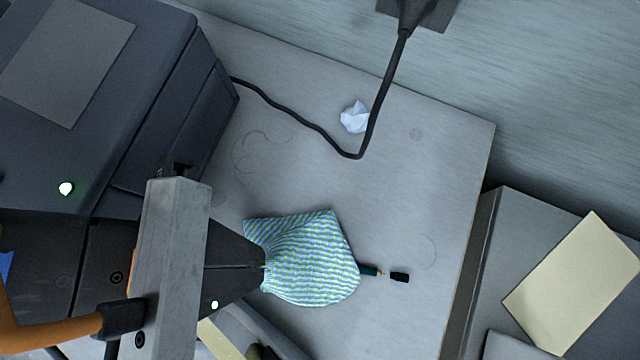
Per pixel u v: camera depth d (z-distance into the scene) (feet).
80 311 0.454
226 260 0.689
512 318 1.125
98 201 0.730
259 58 1.348
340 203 1.150
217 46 1.380
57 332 0.281
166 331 0.377
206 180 1.206
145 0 0.841
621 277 1.137
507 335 1.008
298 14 1.174
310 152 1.212
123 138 0.733
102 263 0.465
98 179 0.705
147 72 0.775
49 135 0.741
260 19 1.313
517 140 1.250
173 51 0.794
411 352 1.000
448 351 1.224
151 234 0.408
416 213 1.123
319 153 1.209
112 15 0.833
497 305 1.140
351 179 1.173
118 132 0.732
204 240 0.455
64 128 0.744
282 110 1.239
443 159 1.173
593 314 1.109
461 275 1.349
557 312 1.117
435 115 1.225
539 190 1.526
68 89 0.775
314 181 1.179
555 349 1.086
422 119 1.223
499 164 1.480
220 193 1.188
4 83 0.791
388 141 1.206
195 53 0.877
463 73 1.056
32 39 0.826
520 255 1.184
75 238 0.453
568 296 1.130
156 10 0.829
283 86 1.301
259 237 1.080
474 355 1.100
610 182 1.221
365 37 1.121
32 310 0.408
